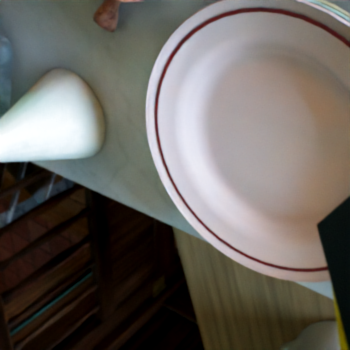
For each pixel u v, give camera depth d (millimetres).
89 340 1445
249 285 631
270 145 285
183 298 1706
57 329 1602
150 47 331
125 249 1462
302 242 287
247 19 247
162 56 288
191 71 284
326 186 274
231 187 316
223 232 318
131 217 1434
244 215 313
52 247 2399
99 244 1336
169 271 1715
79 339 1420
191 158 316
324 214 282
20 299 1690
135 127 371
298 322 606
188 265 687
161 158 324
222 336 706
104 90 374
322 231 78
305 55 244
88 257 1879
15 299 1690
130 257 1499
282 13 234
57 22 374
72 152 389
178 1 303
